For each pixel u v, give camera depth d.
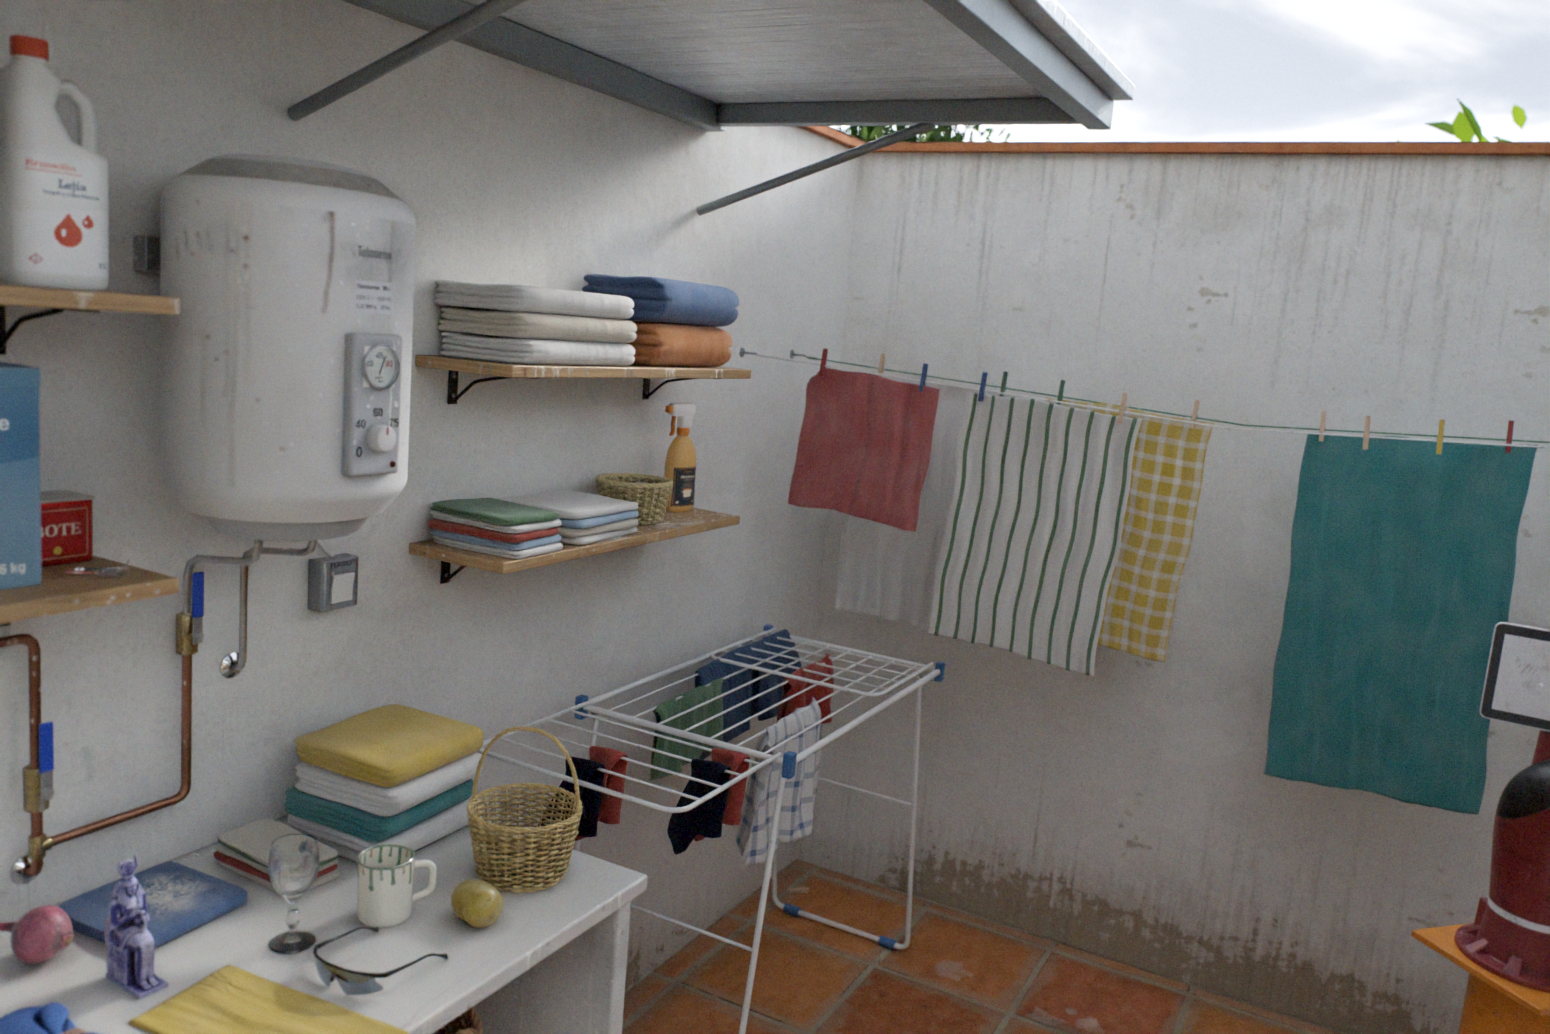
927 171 3.620
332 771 1.940
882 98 2.651
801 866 4.019
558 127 2.446
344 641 2.134
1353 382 3.114
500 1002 2.096
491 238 2.319
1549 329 2.897
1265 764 2.984
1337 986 3.275
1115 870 3.544
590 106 2.527
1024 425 2.886
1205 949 3.439
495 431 2.409
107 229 1.483
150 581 1.524
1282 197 3.154
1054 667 3.576
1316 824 3.261
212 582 1.874
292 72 1.870
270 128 1.849
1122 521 2.798
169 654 1.825
